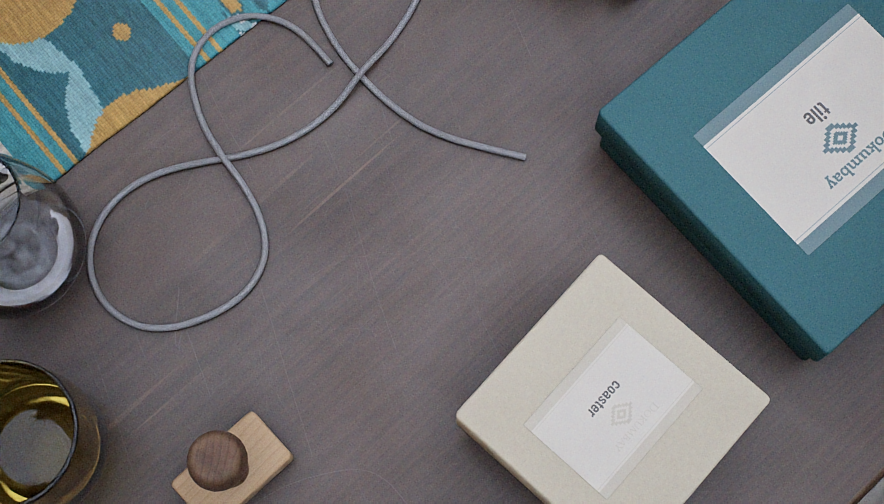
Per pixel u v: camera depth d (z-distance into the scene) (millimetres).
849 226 738
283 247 794
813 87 758
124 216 799
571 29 827
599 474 694
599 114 757
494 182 803
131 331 782
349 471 760
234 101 817
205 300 786
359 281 788
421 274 789
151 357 777
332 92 818
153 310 785
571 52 824
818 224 738
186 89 820
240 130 813
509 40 826
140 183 801
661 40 825
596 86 818
